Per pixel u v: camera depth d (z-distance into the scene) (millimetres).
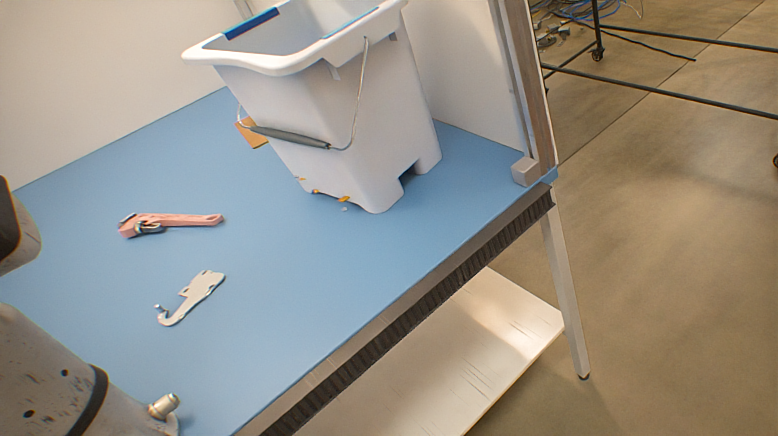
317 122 835
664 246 1719
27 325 547
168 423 686
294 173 1052
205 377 755
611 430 1286
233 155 1302
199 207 1139
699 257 1651
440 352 1301
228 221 1069
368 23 807
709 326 1452
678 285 1585
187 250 1019
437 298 821
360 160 893
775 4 2961
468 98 1063
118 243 1095
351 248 915
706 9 3103
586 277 1688
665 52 2766
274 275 903
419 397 1214
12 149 1396
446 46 1009
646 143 2182
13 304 1003
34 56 1367
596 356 1457
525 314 1337
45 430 547
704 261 1634
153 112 1597
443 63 1052
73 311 945
